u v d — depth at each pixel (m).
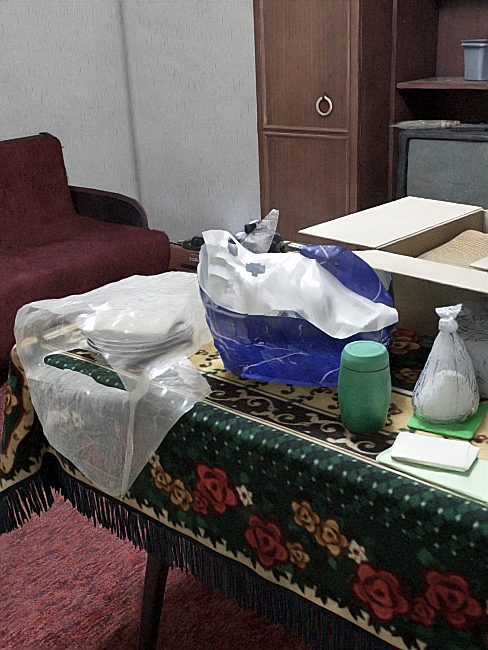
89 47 3.885
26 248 3.161
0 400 2.827
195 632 1.694
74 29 3.789
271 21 2.759
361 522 0.915
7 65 3.525
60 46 3.741
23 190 3.491
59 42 3.732
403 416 1.043
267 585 1.069
